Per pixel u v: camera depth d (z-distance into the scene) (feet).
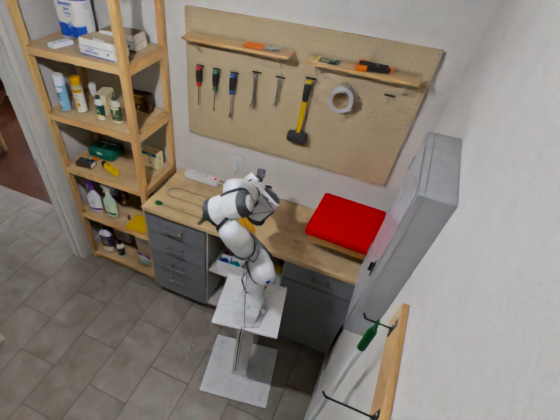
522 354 1.269
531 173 1.732
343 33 4.992
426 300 2.617
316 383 7.856
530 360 1.213
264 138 6.686
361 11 4.794
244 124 6.663
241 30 5.544
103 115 6.787
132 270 10.035
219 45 5.508
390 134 5.658
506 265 1.634
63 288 9.539
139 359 8.276
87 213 8.956
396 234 3.134
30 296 9.329
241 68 5.958
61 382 7.844
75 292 9.470
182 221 7.022
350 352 5.193
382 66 4.953
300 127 6.076
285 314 7.784
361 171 6.304
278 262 8.239
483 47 4.055
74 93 6.750
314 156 6.499
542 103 1.899
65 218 9.138
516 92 2.381
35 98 6.969
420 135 5.548
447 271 2.406
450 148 3.297
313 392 7.720
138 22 6.247
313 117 6.010
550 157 1.602
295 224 7.052
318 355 8.500
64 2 5.945
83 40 5.734
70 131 8.076
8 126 15.084
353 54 5.117
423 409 1.924
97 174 7.817
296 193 7.332
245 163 7.364
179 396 7.740
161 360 8.280
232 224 4.565
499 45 3.330
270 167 7.170
